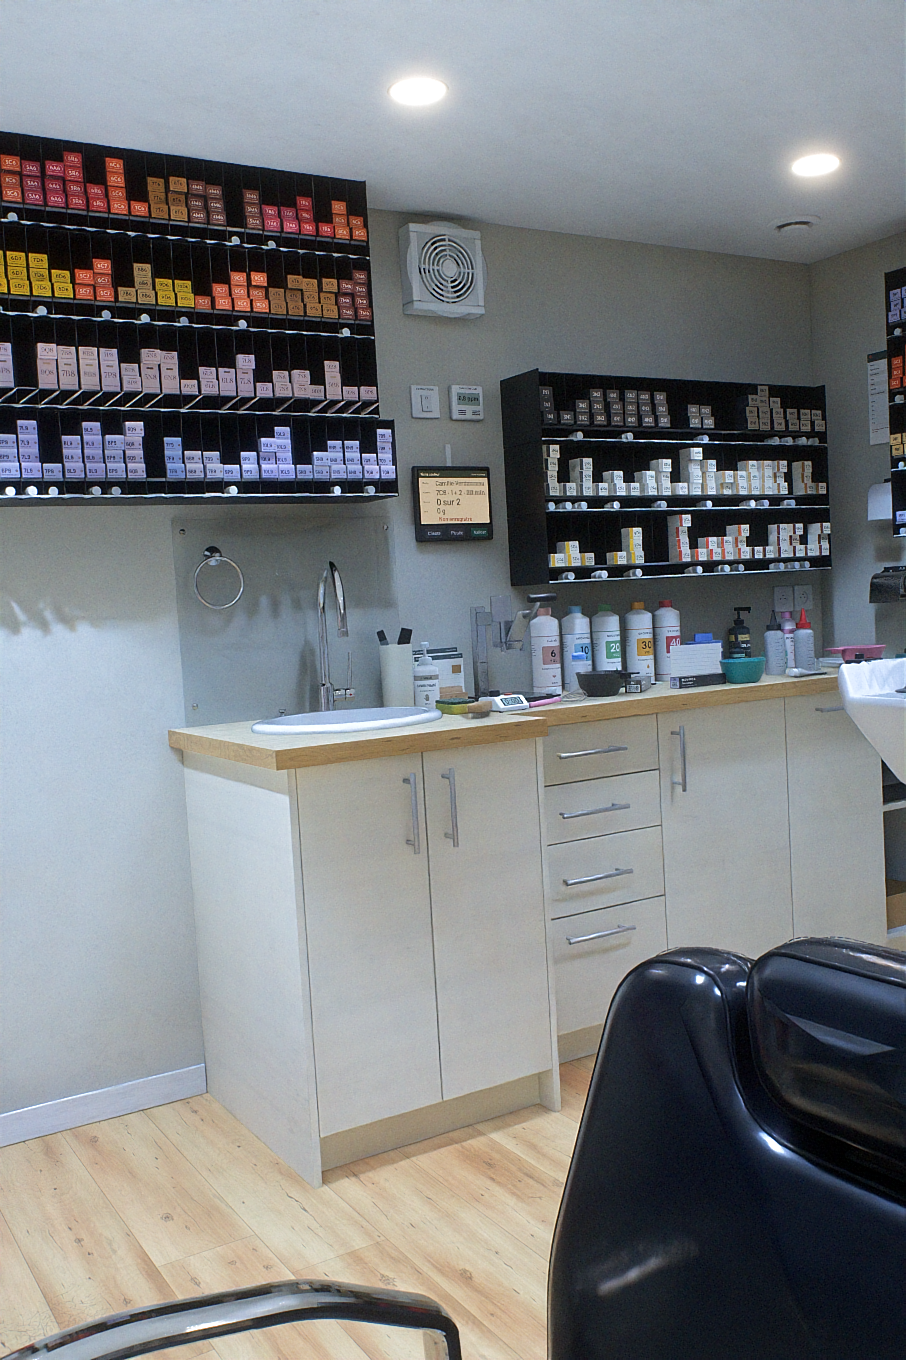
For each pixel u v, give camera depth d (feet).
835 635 13.325
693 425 11.640
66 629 9.315
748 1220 2.500
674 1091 2.711
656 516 11.806
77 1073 9.454
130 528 9.542
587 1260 2.876
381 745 8.277
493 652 11.291
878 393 12.570
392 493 10.127
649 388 11.738
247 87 7.960
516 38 7.479
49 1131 9.319
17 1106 9.231
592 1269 2.858
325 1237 7.577
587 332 11.732
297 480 9.635
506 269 11.243
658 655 11.859
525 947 9.029
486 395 11.172
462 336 11.024
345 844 8.251
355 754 8.178
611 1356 2.775
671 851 10.433
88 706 9.416
